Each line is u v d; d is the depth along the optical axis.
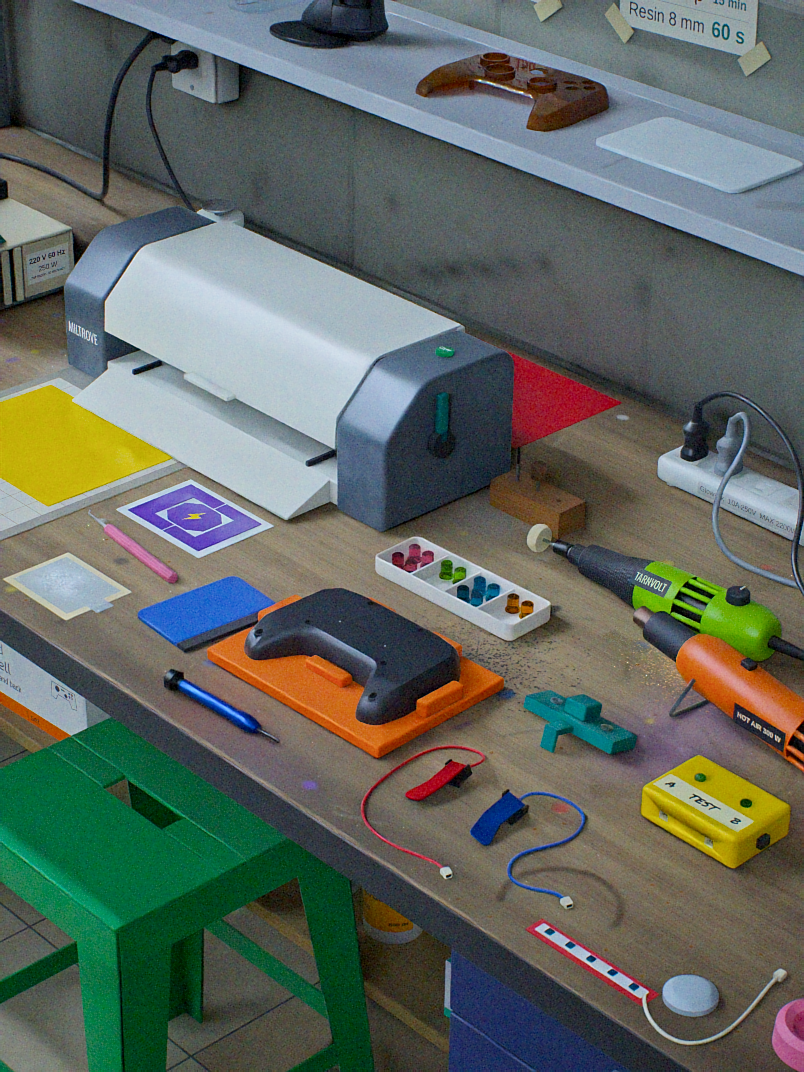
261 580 1.907
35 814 2.217
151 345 2.133
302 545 1.957
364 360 1.979
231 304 2.085
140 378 2.168
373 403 1.952
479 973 1.593
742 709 1.688
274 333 2.044
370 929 2.514
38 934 2.771
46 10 2.711
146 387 2.155
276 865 2.193
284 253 2.164
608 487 2.052
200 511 2.002
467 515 2.005
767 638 1.786
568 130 1.955
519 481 2.008
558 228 2.212
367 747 1.690
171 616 1.849
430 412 1.951
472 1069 1.637
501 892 1.560
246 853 2.170
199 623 1.840
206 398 2.133
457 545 1.960
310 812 1.635
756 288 2.056
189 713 1.739
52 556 1.936
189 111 2.573
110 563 1.927
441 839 1.610
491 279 2.303
